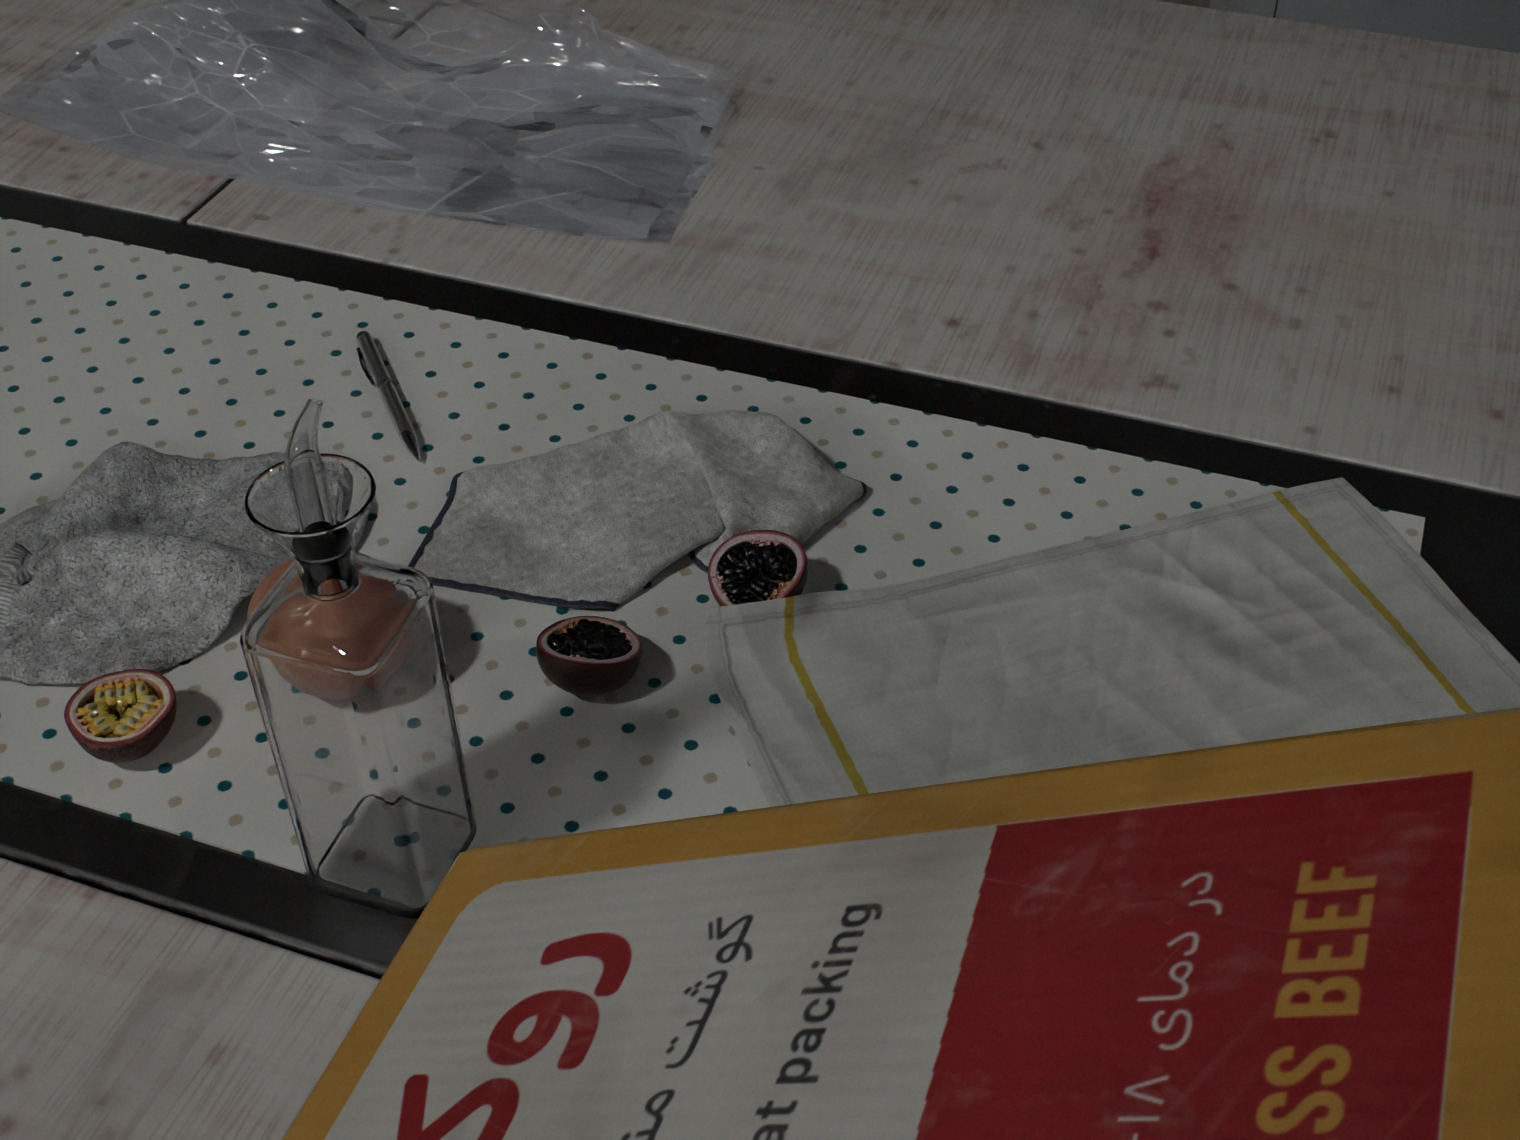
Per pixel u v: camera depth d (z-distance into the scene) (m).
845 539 1.007
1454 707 0.910
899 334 1.162
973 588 0.975
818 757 0.883
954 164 1.326
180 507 1.017
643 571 0.971
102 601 0.949
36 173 1.319
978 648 0.940
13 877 0.833
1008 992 0.466
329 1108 0.582
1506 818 0.427
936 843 0.529
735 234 1.254
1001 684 0.920
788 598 0.933
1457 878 0.420
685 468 1.030
